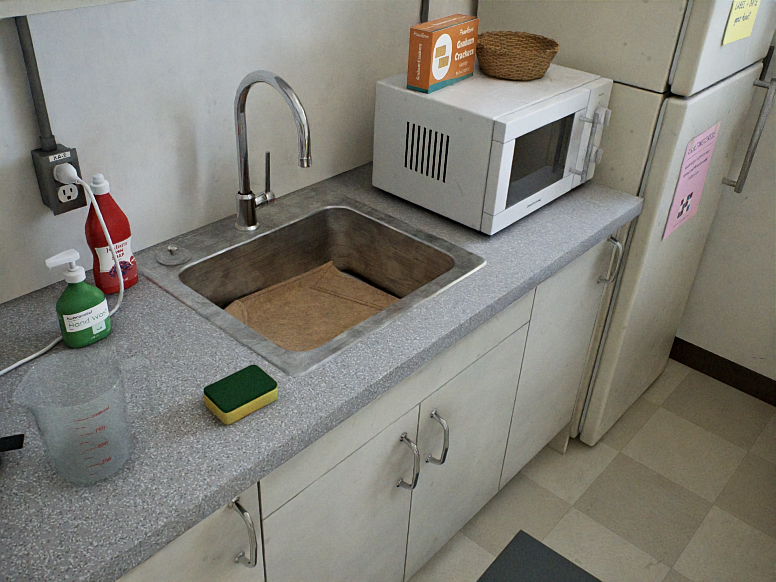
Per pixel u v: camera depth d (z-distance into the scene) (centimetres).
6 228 123.8
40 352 116.5
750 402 254.9
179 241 149.4
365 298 165.1
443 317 131.2
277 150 164.1
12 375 112.3
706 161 195.8
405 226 160.0
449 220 164.1
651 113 173.2
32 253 129.1
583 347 201.6
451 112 150.0
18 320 124.4
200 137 146.7
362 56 172.8
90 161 130.6
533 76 165.8
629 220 176.6
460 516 180.6
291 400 110.4
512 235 159.4
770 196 228.2
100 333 119.8
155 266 141.0
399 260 161.3
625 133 179.5
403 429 138.1
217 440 102.6
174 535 92.4
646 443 235.1
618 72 174.8
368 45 172.9
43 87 119.1
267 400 108.6
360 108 179.6
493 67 165.6
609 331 205.3
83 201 127.4
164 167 143.0
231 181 157.4
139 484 95.2
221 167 153.8
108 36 124.0
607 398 216.4
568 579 190.0
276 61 153.7
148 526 89.6
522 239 158.0
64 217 131.1
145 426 104.3
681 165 181.3
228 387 107.4
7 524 88.9
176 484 95.5
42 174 122.0
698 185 198.7
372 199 171.5
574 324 188.3
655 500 214.9
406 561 165.4
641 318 209.7
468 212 157.2
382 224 161.3
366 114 182.1
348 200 169.7
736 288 247.0
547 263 149.6
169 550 99.2
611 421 231.3
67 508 91.4
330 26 161.4
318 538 129.7
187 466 98.2
